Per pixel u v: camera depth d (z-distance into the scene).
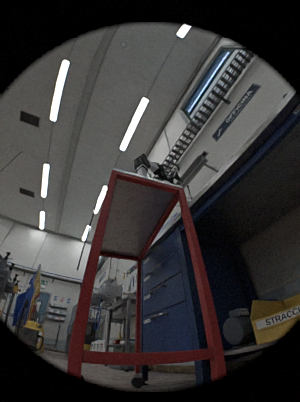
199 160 1.527
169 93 3.891
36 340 2.472
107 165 5.337
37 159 5.061
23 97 3.699
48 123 4.280
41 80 3.474
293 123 0.547
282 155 0.699
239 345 0.540
